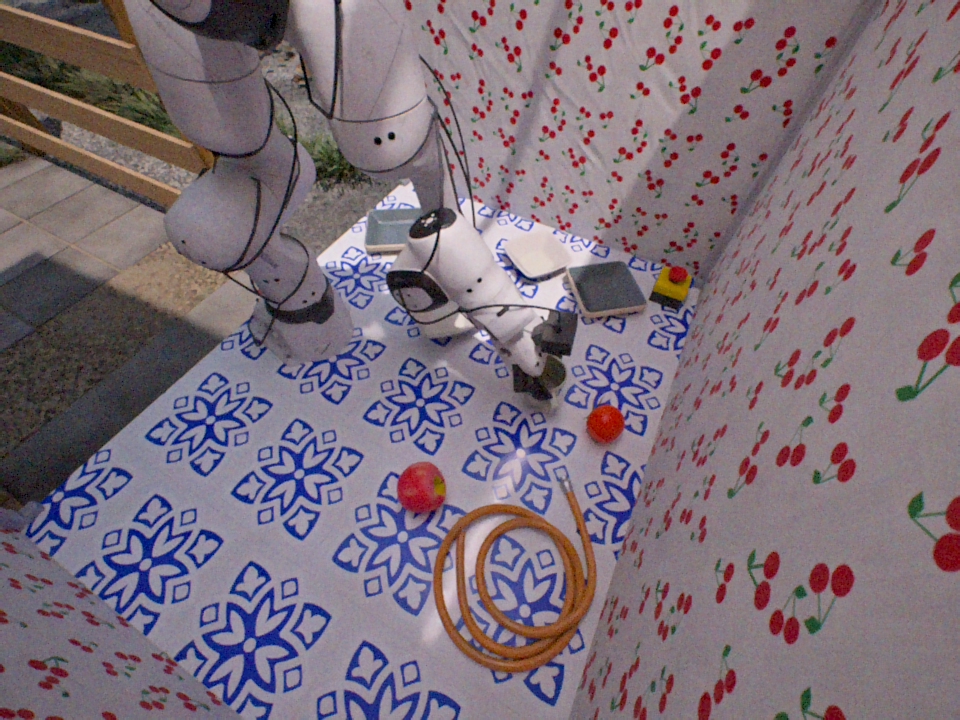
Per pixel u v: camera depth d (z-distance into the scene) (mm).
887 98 391
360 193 2455
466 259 541
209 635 575
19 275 2018
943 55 321
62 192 2398
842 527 212
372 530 658
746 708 223
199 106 442
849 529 206
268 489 691
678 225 930
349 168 2560
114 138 1881
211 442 737
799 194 534
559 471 720
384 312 920
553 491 700
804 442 278
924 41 366
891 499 189
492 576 624
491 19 803
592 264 969
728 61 682
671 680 315
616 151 875
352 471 712
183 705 473
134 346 1788
